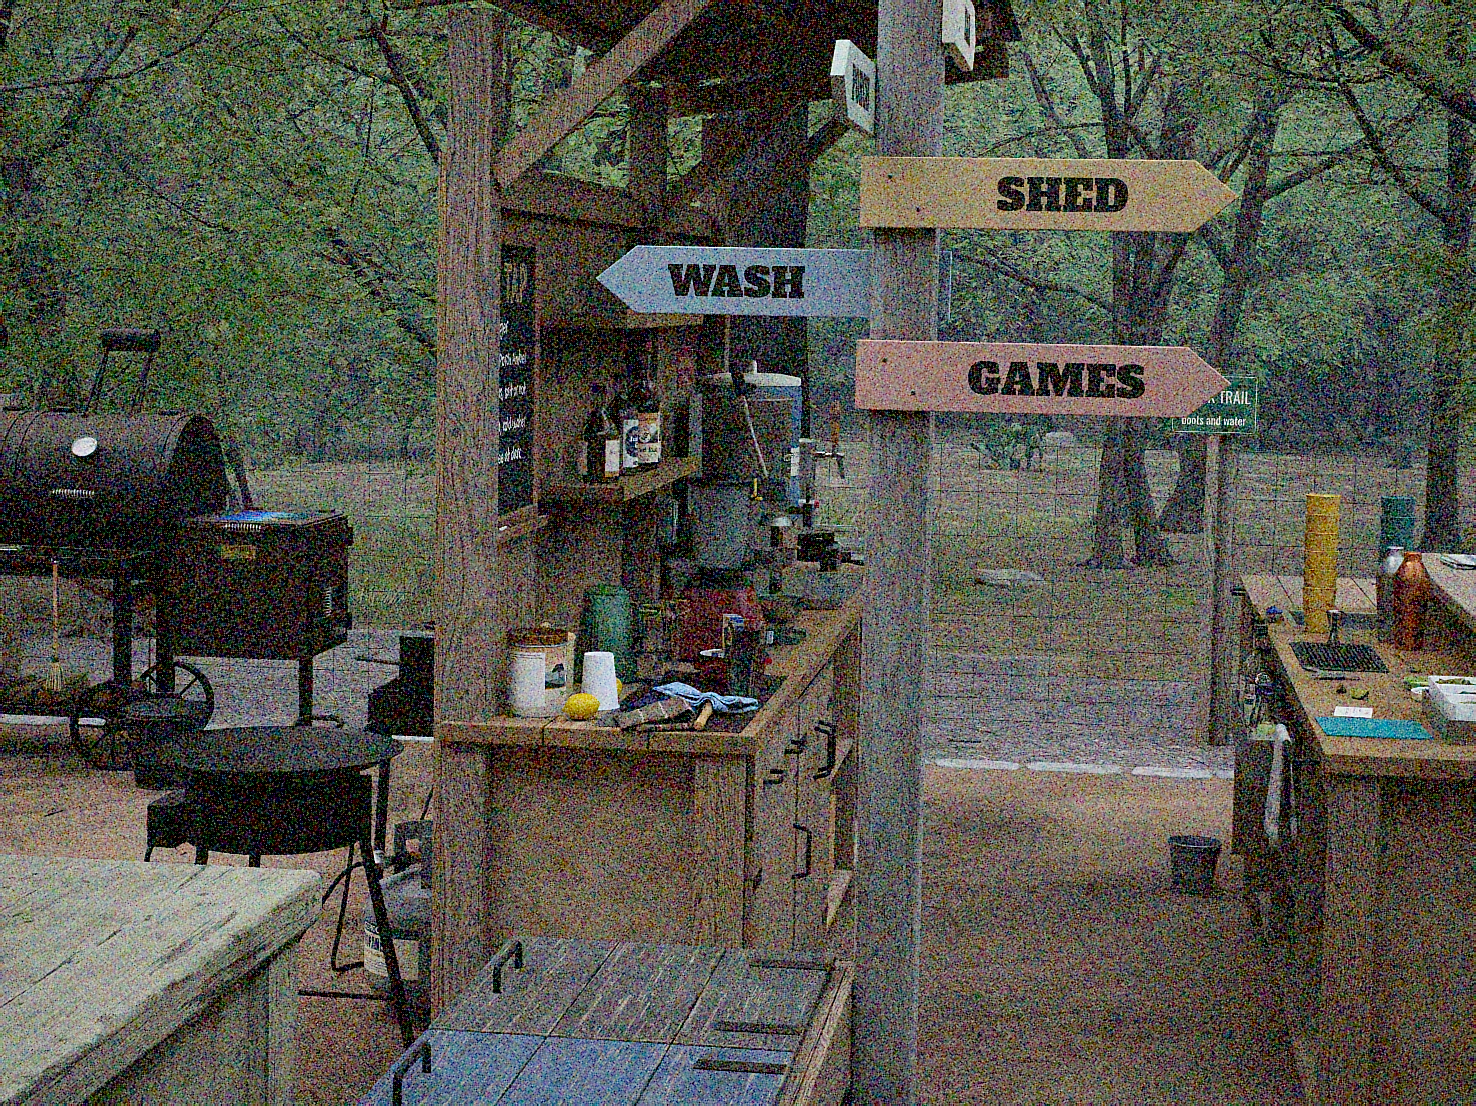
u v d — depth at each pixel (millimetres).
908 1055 3647
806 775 6017
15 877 1177
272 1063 1155
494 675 5145
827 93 7974
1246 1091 5795
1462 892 5010
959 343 3519
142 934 1079
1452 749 5011
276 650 9202
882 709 3603
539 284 5729
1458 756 4935
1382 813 5017
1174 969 6828
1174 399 3485
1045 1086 5797
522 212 5618
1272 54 10802
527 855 5170
